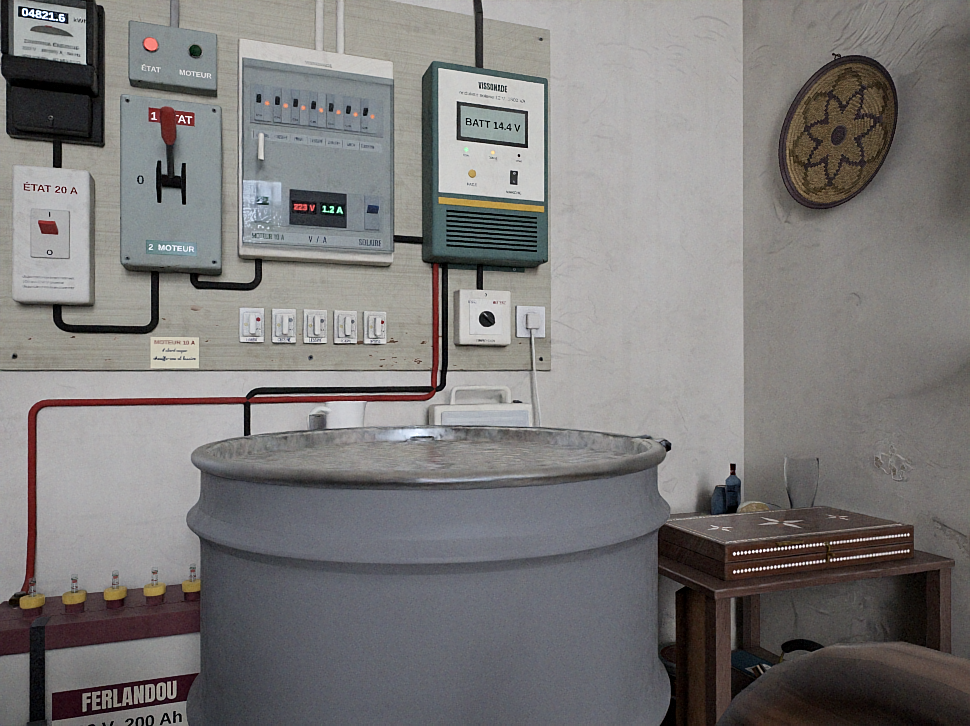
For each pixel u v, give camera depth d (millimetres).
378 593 693
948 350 1562
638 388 2050
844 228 1825
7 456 1509
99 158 1556
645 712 826
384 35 1777
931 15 1600
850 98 1797
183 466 1629
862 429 1773
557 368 1960
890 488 1699
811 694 231
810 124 1919
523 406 1795
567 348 1971
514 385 1915
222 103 1644
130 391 1591
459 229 1733
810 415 1931
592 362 1998
